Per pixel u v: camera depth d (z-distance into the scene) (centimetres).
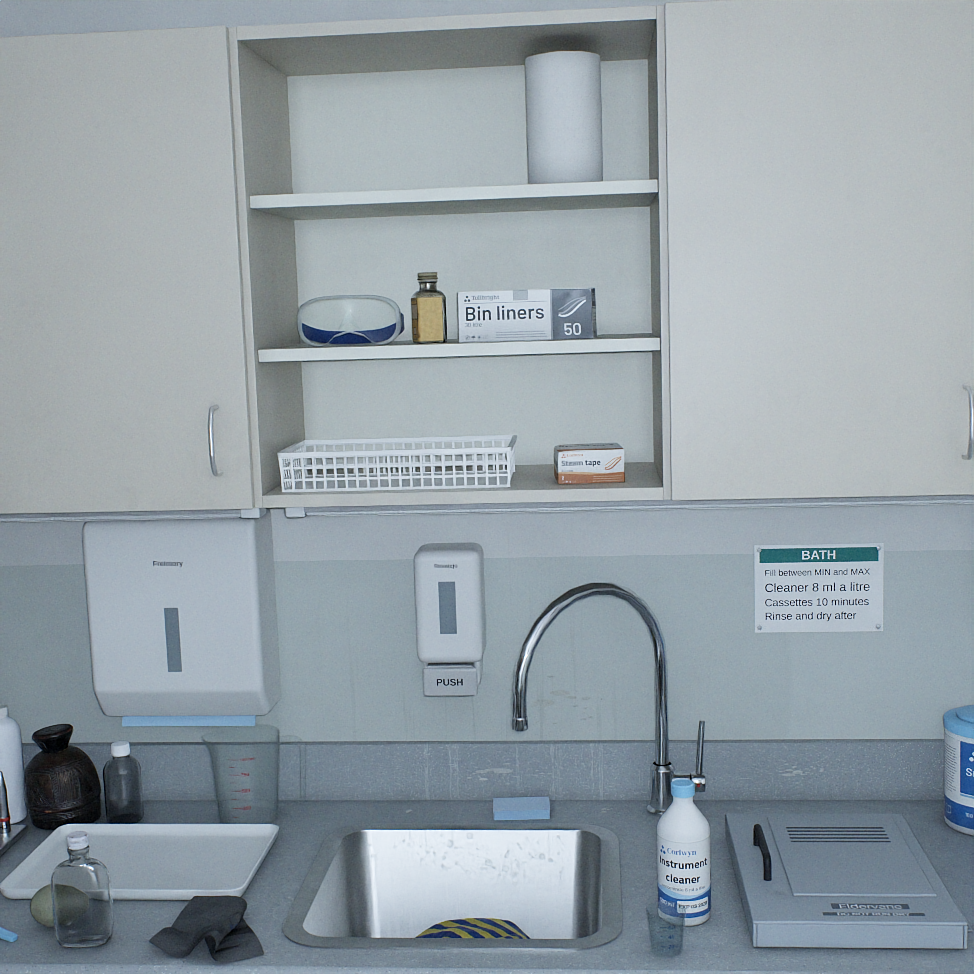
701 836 180.4
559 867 216.2
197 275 190.6
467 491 193.6
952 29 177.7
